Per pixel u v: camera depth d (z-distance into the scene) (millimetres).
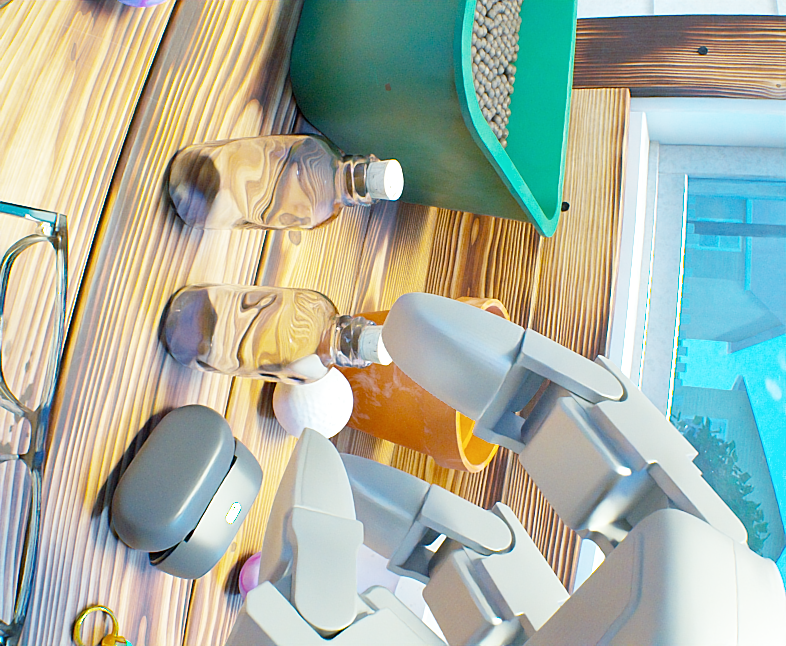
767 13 486
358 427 401
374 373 374
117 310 250
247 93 309
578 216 493
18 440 210
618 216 480
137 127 250
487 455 406
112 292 246
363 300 433
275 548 117
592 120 508
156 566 252
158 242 267
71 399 231
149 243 262
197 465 253
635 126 512
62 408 228
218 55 287
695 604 95
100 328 242
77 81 219
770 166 510
